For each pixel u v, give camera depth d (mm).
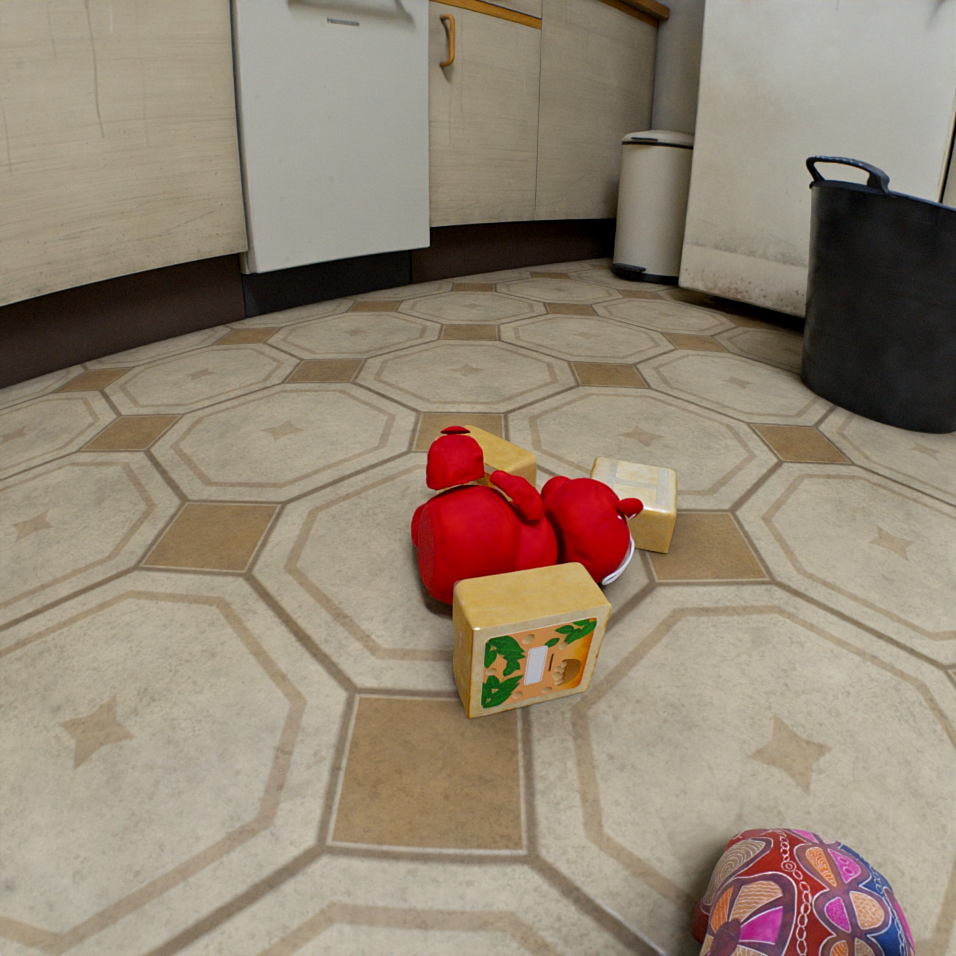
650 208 1422
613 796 276
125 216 821
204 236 938
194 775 277
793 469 591
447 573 352
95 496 523
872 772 273
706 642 373
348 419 679
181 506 510
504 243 1561
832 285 702
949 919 193
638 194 1425
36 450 614
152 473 564
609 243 1906
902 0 684
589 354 913
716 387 804
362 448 614
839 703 319
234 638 370
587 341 978
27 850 222
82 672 331
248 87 846
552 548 374
